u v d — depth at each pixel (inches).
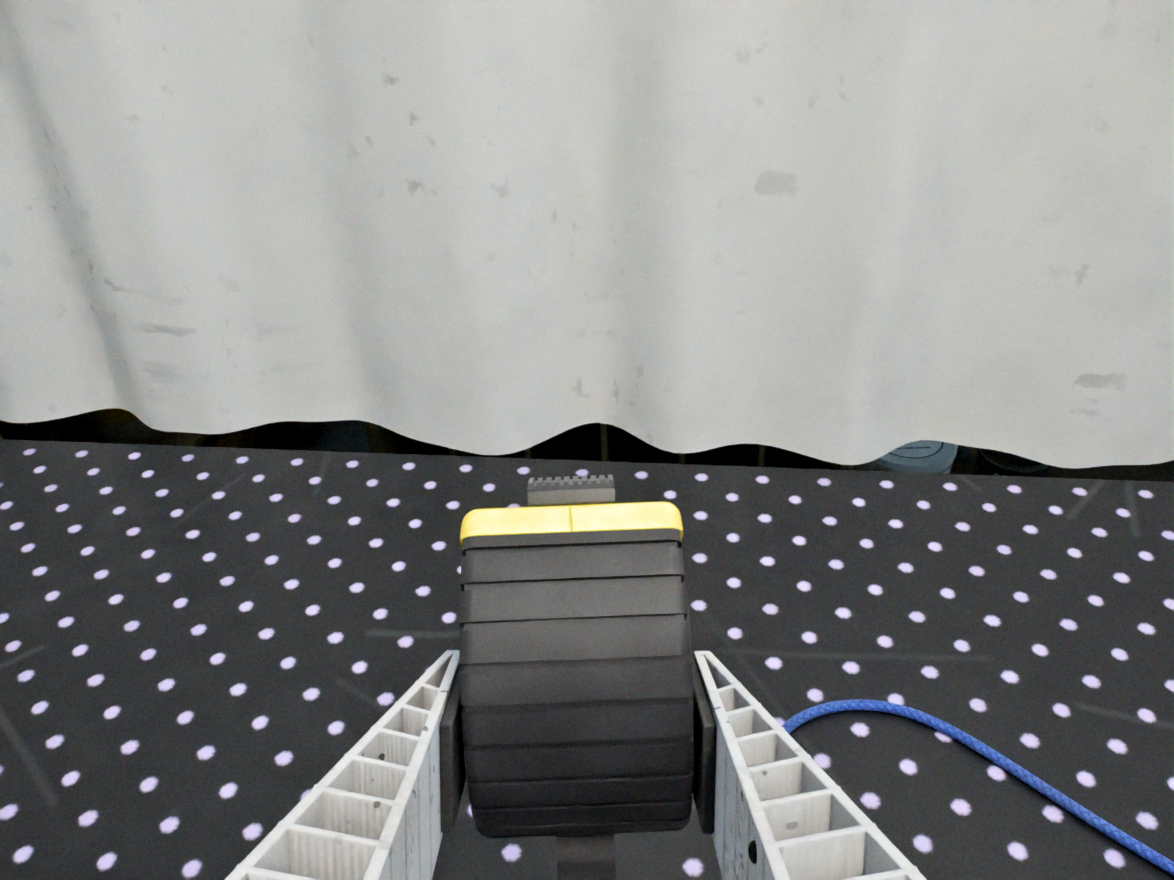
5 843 15.25
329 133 20.33
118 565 20.50
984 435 22.61
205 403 23.91
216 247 21.95
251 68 19.82
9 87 20.84
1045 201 19.43
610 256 21.54
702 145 18.98
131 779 16.14
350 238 21.59
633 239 20.88
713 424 22.77
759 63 18.33
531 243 20.78
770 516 21.06
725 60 18.15
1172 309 19.90
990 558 19.74
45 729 17.04
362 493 22.22
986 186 19.58
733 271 20.67
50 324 23.95
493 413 22.59
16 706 17.49
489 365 21.88
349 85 19.38
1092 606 18.56
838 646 17.97
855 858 4.68
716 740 6.10
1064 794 15.30
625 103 19.41
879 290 20.00
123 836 15.28
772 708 16.87
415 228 20.56
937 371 22.07
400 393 23.32
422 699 6.58
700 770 6.25
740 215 19.99
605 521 6.57
